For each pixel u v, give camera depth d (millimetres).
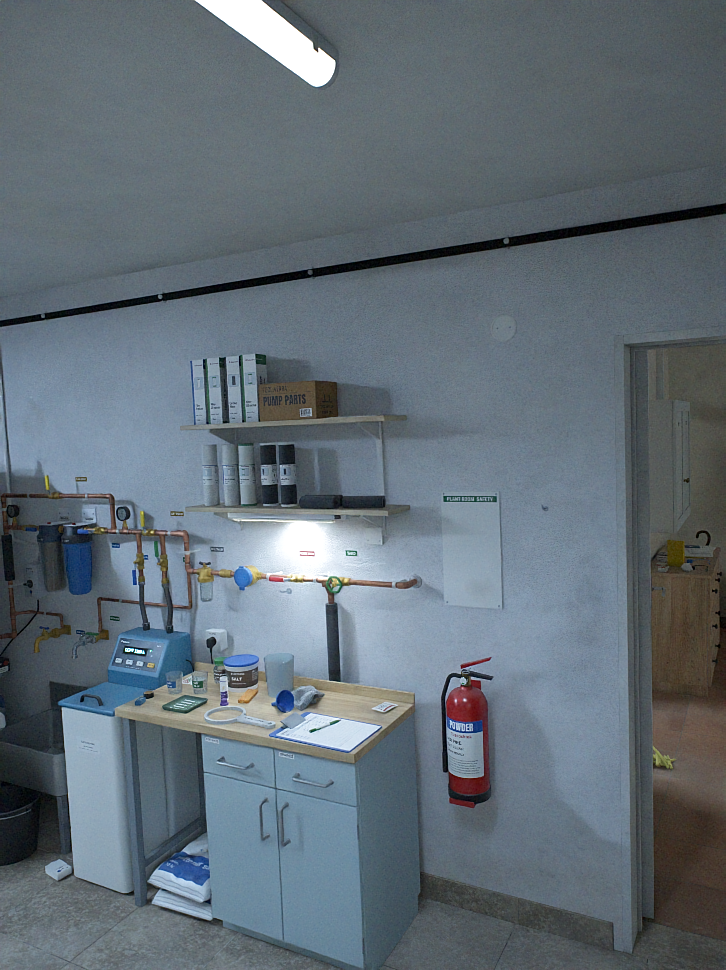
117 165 2007
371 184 2251
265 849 2564
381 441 2793
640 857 2624
